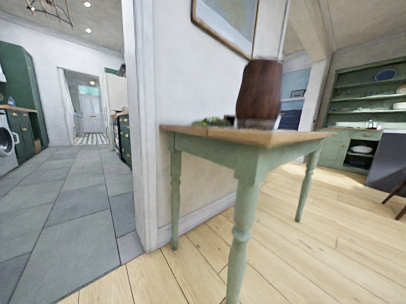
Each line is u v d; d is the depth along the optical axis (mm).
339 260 793
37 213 1044
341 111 2808
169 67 652
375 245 915
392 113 2417
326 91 3088
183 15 646
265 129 356
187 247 824
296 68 3472
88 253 754
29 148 2331
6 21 2635
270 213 1200
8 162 1765
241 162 339
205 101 845
